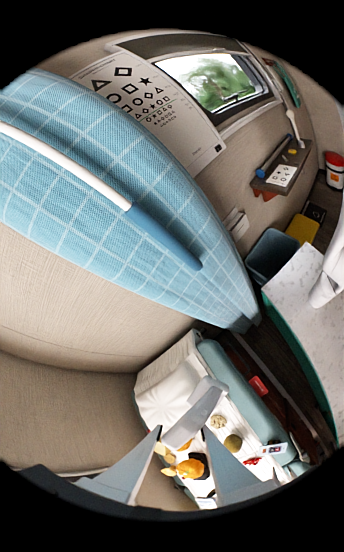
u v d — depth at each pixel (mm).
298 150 316
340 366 141
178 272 272
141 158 117
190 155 321
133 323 555
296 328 362
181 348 637
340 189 502
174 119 233
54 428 226
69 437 233
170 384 467
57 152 65
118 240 188
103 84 93
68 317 401
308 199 905
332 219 659
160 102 185
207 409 98
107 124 79
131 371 869
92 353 563
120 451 298
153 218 141
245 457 142
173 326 702
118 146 99
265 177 449
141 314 543
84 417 385
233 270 299
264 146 403
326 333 254
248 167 458
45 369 456
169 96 174
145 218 134
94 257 179
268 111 250
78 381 552
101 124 76
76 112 54
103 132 83
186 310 345
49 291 324
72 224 145
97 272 201
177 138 276
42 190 105
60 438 198
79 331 456
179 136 273
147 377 656
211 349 503
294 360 652
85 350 533
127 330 566
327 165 470
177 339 821
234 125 282
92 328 475
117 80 95
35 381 357
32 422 171
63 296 355
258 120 296
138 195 138
